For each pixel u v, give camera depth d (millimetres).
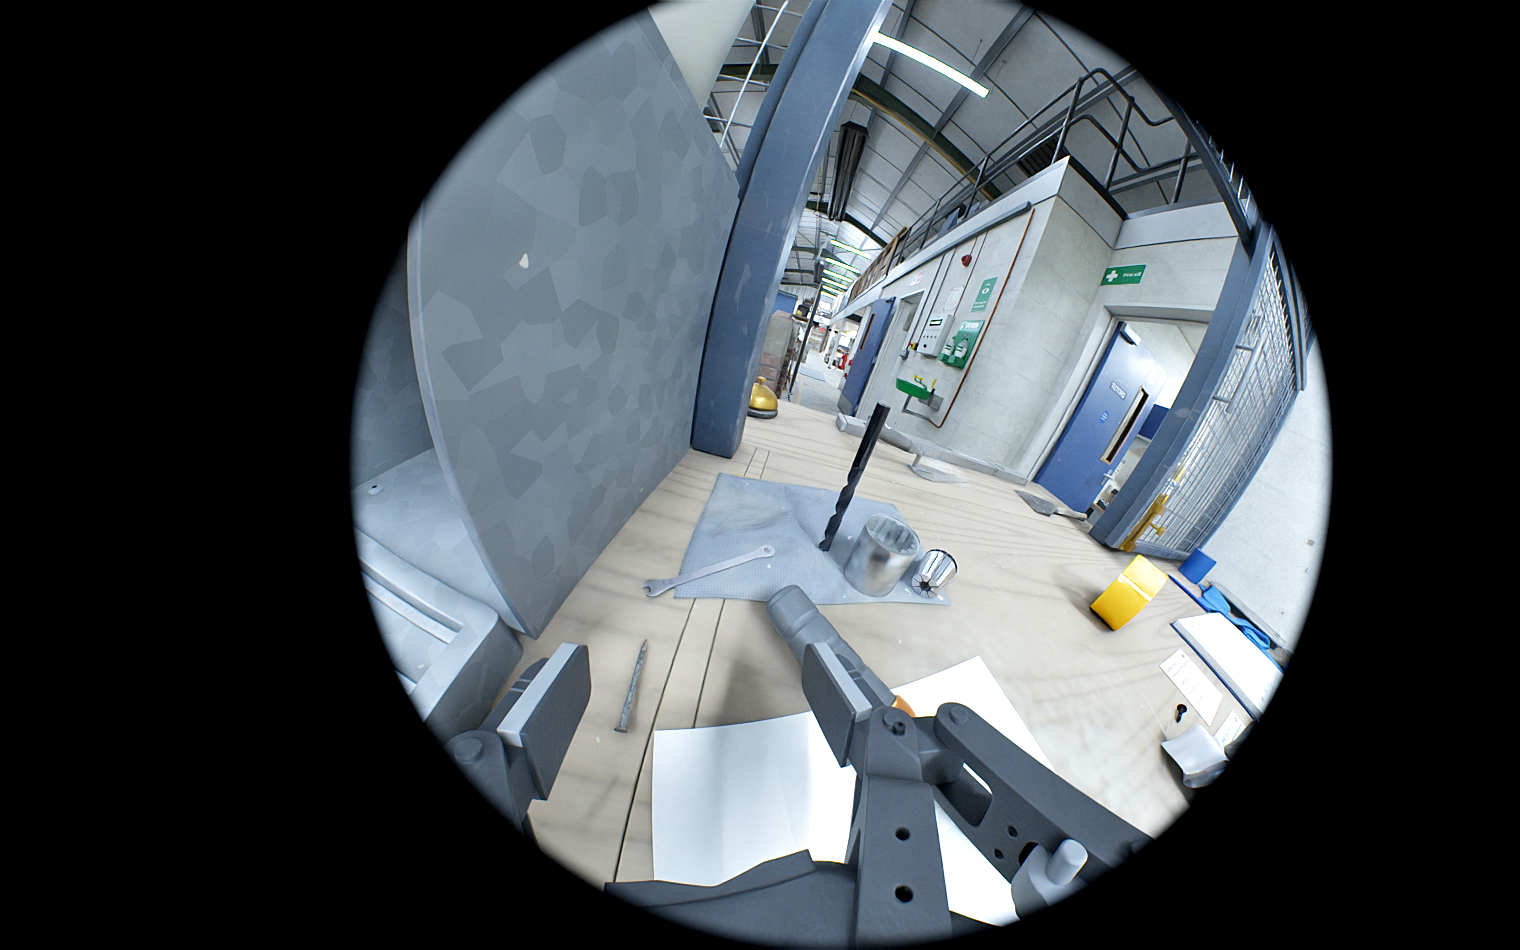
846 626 165
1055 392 1554
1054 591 273
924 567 211
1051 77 1527
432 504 92
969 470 627
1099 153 2056
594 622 106
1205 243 640
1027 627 208
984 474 647
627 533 163
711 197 139
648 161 76
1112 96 1283
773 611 133
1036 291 1290
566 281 69
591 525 126
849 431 545
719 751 82
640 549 157
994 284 1519
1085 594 286
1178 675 173
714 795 67
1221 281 604
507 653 65
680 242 132
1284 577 344
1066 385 1479
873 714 56
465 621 54
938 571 203
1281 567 362
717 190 142
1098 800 77
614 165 62
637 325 125
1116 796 77
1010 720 125
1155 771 86
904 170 4993
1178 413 375
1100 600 233
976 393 1554
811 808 72
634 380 140
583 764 56
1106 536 482
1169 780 77
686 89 69
